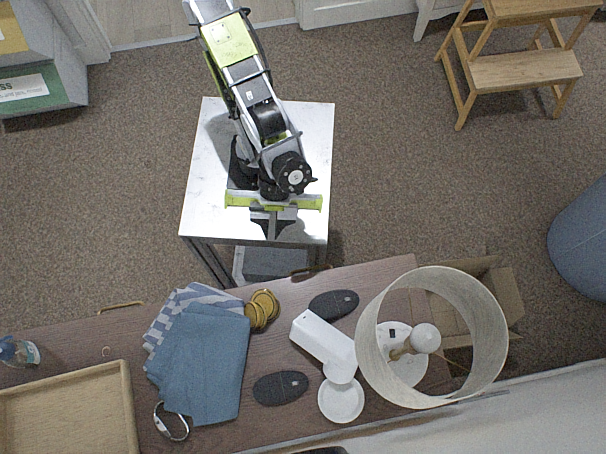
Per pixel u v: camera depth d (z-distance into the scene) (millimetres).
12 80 1830
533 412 696
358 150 2019
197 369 892
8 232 1888
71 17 1933
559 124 2063
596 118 2073
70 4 1876
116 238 1876
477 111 2089
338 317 960
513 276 1534
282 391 886
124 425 883
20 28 1593
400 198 1935
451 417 890
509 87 1868
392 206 1922
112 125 2071
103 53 2145
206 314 928
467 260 1564
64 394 904
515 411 759
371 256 1844
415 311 964
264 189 826
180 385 884
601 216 1478
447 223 1893
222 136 1100
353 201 1931
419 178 1968
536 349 1712
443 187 1952
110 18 2298
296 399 903
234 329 908
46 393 905
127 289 1800
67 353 937
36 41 1695
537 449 423
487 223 1893
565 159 1998
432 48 2221
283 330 951
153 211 1919
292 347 939
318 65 2187
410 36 2248
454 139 2037
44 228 1894
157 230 1888
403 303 970
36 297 1790
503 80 1840
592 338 1725
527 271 1819
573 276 1740
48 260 1844
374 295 977
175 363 893
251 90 754
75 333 951
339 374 862
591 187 1624
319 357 881
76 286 1805
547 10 1652
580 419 538
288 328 953
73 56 2043
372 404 899
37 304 1781
